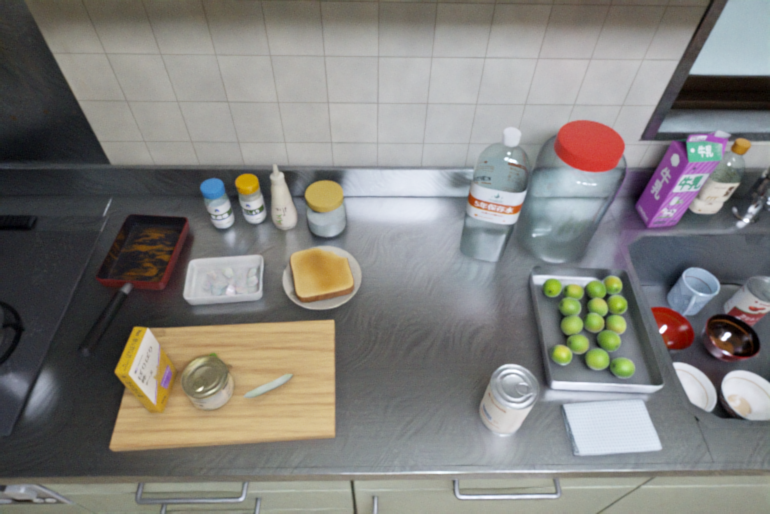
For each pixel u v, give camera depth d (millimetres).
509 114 1034
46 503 973
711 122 1092
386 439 835
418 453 822
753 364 1142
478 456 821
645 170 1147
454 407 872
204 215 1145
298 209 1163
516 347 949
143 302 994
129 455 810
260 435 815
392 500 1009
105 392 876
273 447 823
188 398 851
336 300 987
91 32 885
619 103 1018
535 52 928
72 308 982
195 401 814
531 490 966
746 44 1047
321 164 1130
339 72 953
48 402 862
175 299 1000
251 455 814
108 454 810
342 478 816
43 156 1099
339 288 972
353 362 922
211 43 904
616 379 908
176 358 897
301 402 851
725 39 1037
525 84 980
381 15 870
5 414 839
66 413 851
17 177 1128
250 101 1000
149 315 975
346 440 833
